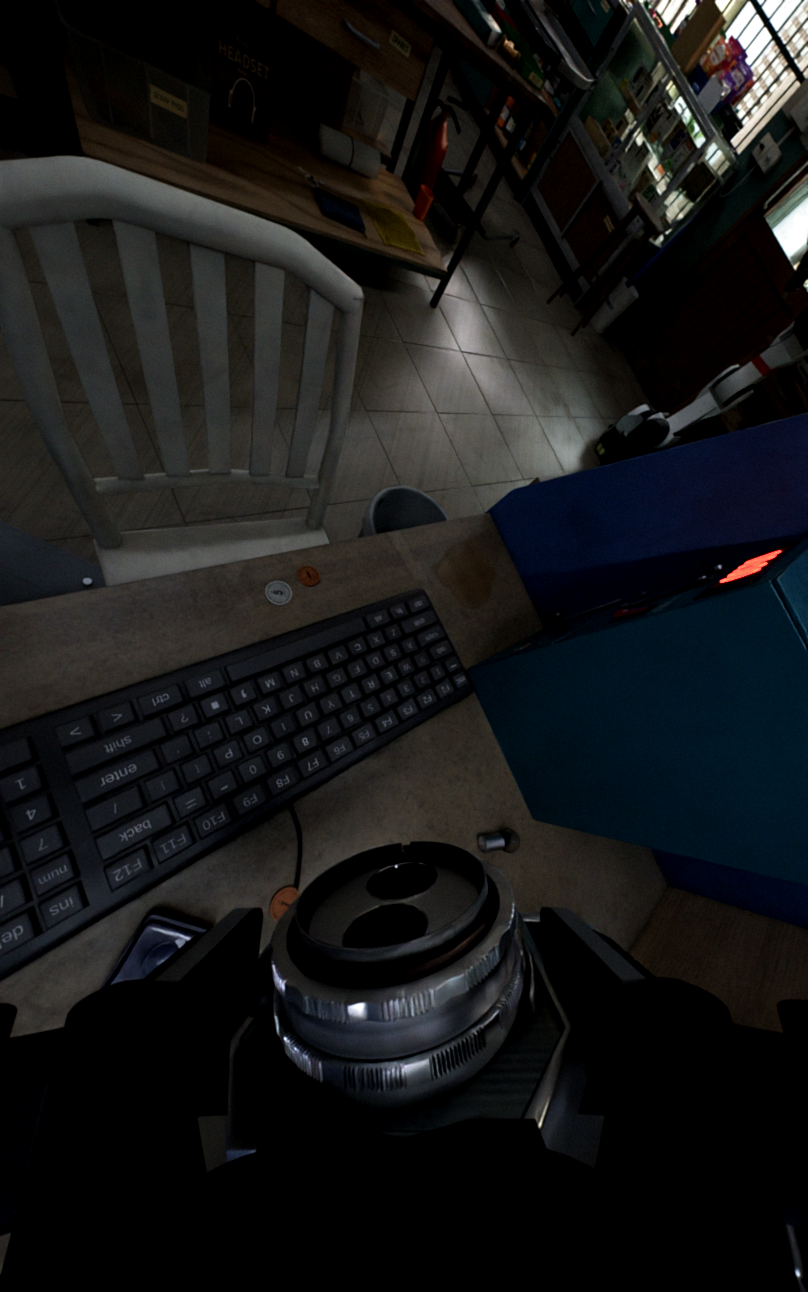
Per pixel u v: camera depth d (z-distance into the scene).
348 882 0.116
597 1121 0.069
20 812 0.211
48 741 0.230
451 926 0.079
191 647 0.295
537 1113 0.063
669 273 2.763
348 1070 0.067
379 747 0.326
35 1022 0.205
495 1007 0.075
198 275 0.349
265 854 0.279
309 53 1.368
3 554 0.808
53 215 0.274
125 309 1.116
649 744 0.271
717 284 2.598
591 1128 0.068
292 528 0.701
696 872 0.445
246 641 0.316
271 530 0.680
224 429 0.490
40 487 0.886
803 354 1.774
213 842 0.251
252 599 0.329
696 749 0.245
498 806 0.392
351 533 1.280
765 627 0.197
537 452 2.021
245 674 0.290
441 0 1.060
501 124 2.893
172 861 0.238
